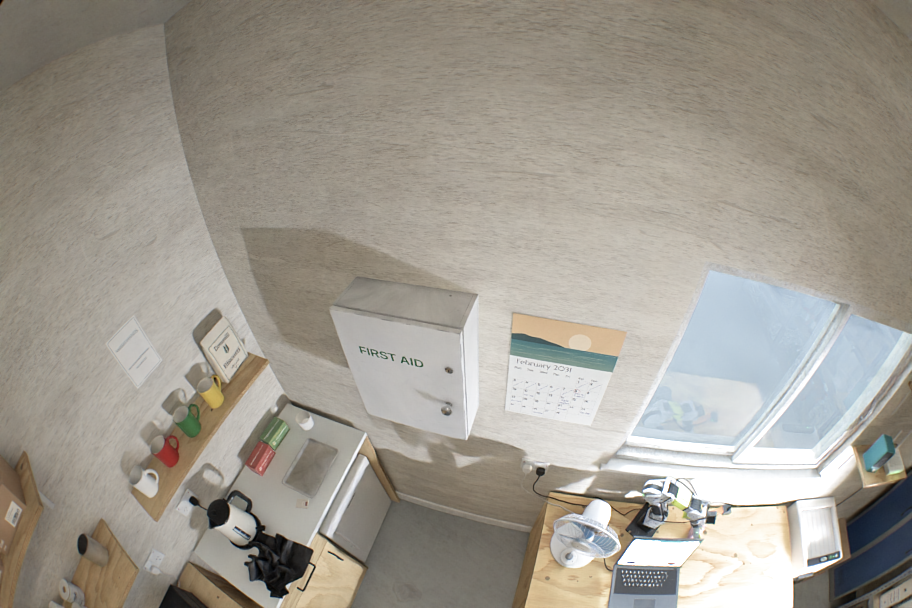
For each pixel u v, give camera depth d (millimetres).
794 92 355
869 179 349
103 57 376
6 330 268
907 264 368
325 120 683
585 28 447
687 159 531
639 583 1020
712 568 995
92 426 582
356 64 585
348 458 1403
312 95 648
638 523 1226
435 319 802
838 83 284
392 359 892
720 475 1080
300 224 896
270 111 693
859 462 696
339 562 1323
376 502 1796
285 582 891
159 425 875
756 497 1139
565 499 1388
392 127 662
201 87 672
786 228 519
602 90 510
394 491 1959
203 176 883
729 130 465
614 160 584
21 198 272
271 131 729
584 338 862
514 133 609
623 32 430
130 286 741
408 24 513
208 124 751
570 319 841
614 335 829
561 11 438
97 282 610
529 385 1030
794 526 1006
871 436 705
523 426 1176
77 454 500
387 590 1592
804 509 1022
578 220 682
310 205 846
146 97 608
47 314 428
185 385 1008
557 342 896
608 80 495
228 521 925
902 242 355
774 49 326
